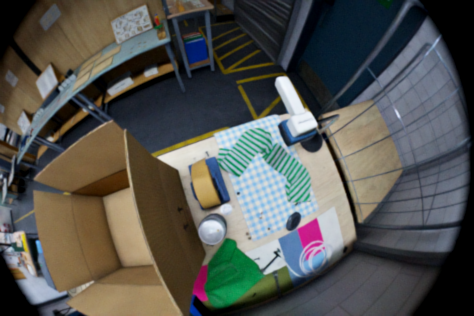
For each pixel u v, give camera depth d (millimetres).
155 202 251
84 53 912
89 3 437
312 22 1023
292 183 506
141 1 780
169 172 430
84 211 362
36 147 1576
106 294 186
